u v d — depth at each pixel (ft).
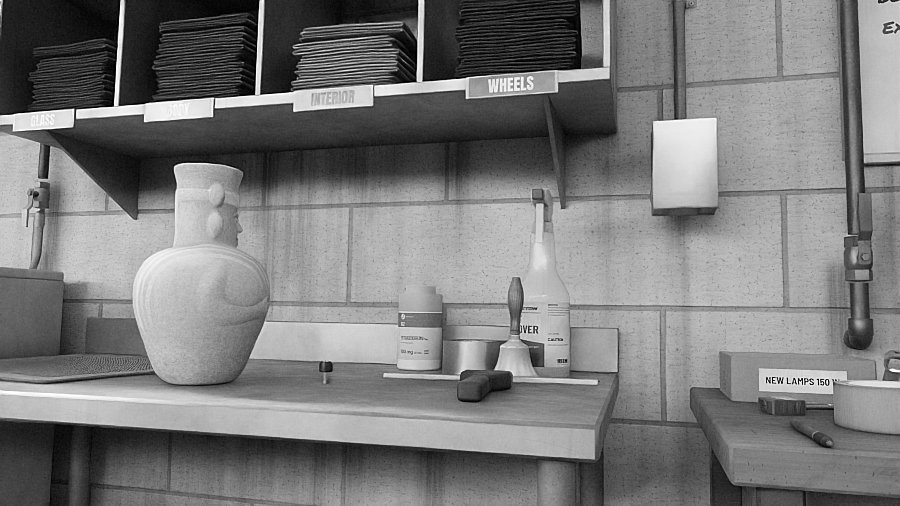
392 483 4.318
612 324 4.043
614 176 4.118
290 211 4.686
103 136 4.397
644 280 4.017
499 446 2.131
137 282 2.912
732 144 3.953
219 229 3.002
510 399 2.655
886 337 3.655
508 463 4.134
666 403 3.923
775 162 3.882
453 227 4.362
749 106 3.947
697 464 3.850
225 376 2.989
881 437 2.304
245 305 2.943
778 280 3.823
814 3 3.902
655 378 3.951
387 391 2.860
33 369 3.438
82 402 2.565
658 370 3.951
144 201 5.018
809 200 3.817
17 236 5.308
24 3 4.454
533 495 4.077
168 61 4.108
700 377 3.887
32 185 5.313
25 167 5.348
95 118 3.986
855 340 3.549
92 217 5.131
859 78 3.657
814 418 2.720
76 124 4.119
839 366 3.135
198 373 2.906
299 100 3.613
